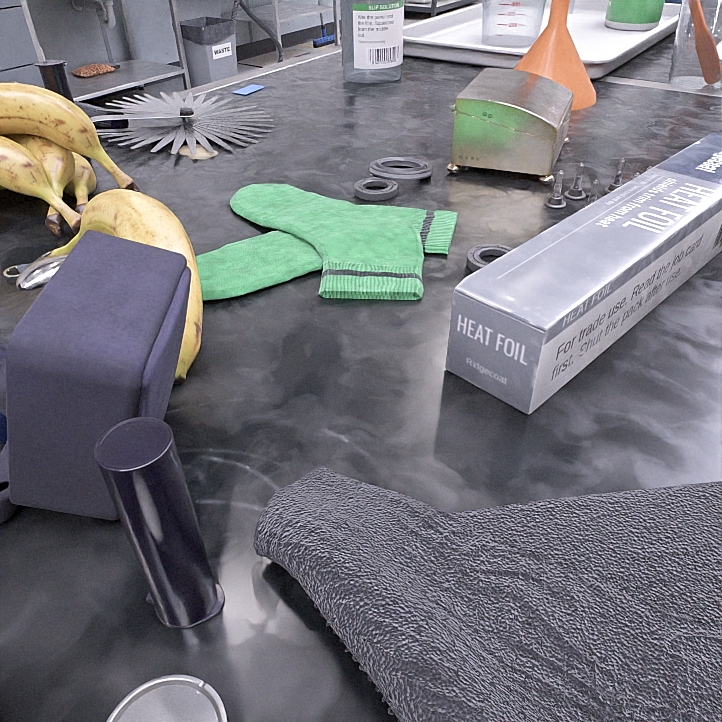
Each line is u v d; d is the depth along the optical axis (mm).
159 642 221
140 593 236
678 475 278
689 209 372
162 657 217
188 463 289
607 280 309
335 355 353
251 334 371
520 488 274
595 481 276
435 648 194
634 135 645
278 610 230
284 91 807
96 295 232
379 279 407
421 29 1030
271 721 199
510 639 210
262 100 775
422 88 807
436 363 346
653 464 284
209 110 705
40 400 215
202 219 501
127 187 509
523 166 542
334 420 311
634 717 190
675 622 212
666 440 296
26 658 217
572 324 298
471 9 1137
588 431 301
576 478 278
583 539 246
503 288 305
